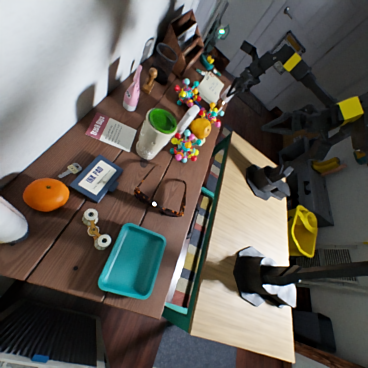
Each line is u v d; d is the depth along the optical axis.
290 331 0.671
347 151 2.190
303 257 1.832
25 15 0.209
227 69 2.960
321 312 1.606
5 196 0.331
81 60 0.339
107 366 0.642
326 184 2.193
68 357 0.560
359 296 1.463
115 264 0.379
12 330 0.603
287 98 3.065
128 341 0.985
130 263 0.395
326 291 1.651
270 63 0.569
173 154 0.600
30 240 0.326
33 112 0.299
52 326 0.723
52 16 0.240
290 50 0.536
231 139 0.945
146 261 0.414
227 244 0.668
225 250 0.653
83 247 0.364
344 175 2.066
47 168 0.383
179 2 0.703
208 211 1.633
